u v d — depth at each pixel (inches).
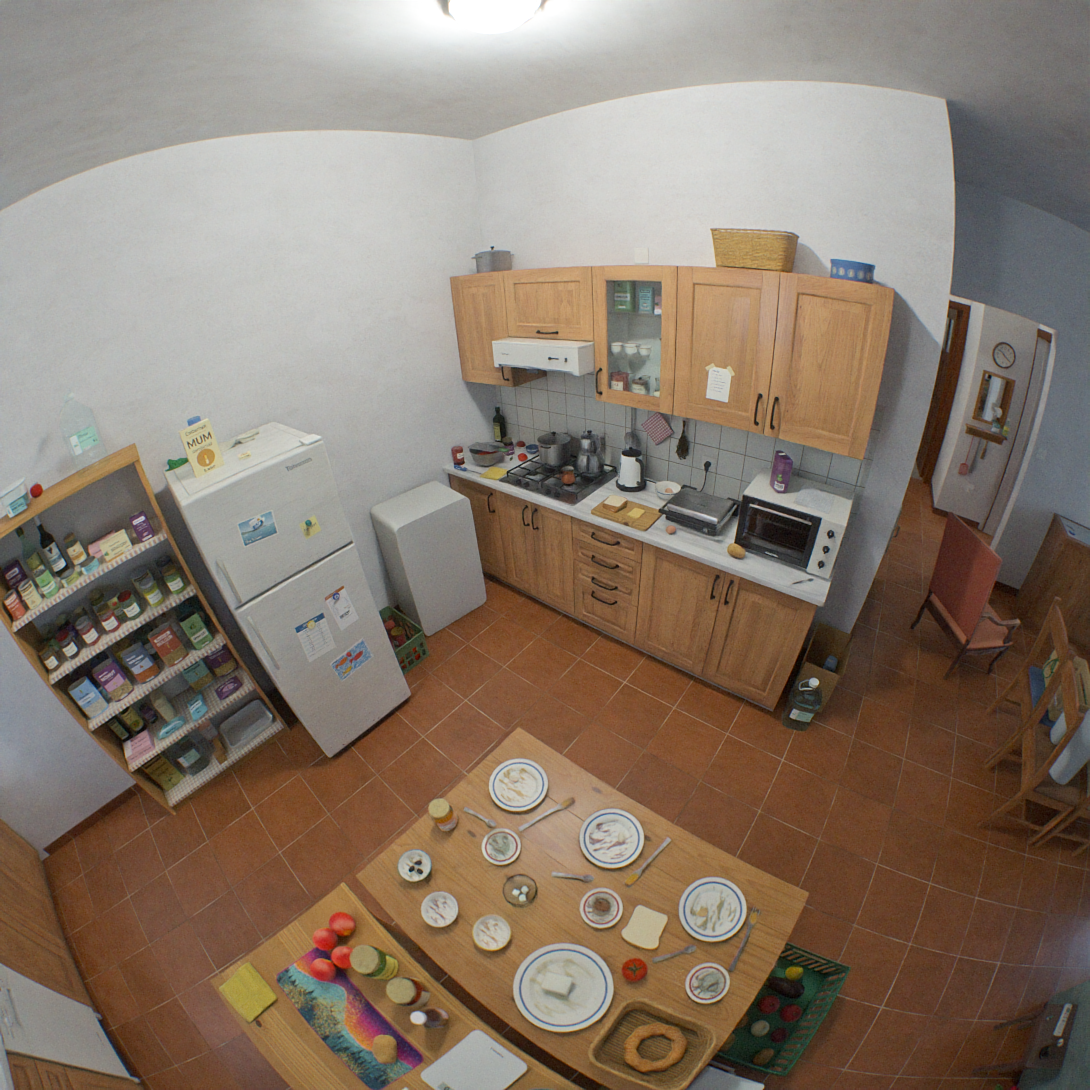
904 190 46.37
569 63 50.57
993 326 104.20
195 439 55.88
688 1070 21.10
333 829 71.65
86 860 51.67
